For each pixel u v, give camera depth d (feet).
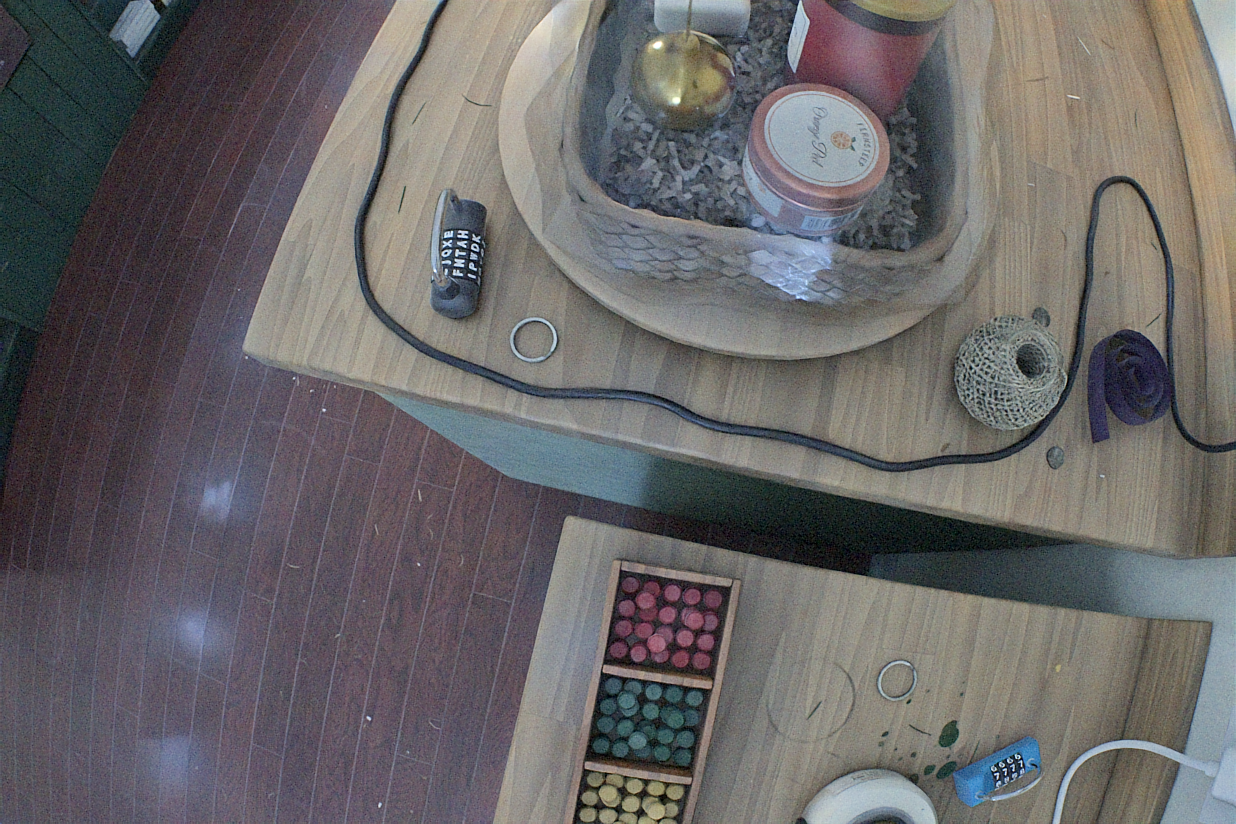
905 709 1.453
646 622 1.462
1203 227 1.482
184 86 5.210
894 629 1.496
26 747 3.923
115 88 4.780
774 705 1.468
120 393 4.577
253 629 4.194
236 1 5.432
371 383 1.488
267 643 4.174
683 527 4.304
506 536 4.313
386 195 1.574
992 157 1.432
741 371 1.464
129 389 4.582
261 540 4.326
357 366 1.485
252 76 5.177
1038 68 1.642
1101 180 1.560
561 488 4.262
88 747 3.959
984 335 1.299
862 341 1.348
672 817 1.366
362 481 4.402
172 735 4.012
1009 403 1.253
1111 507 1.377
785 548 4.260
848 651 1.490
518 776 1.443
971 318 1.480
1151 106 1.623
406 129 1.614
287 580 4.267
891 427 1.432
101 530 4.347
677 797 1.373
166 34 5.182
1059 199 1.546
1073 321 1.475
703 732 1.372
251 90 5.139
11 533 4.342
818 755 1.438
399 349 1.491
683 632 1.453
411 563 4.285
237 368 4.590
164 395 4.563
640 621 1.486
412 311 1.508
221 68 5.227
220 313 4.686
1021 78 1.632
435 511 4.353
